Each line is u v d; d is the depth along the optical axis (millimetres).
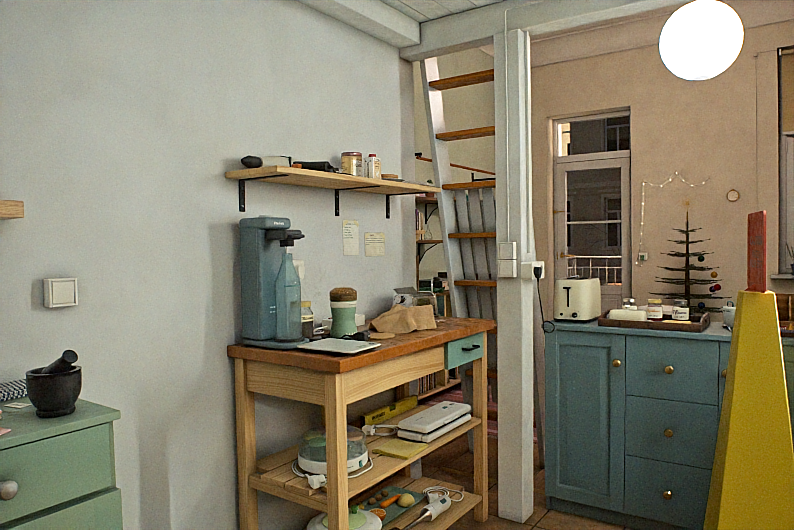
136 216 1672
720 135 5441
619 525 2434
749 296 1822
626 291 6170
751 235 1918
